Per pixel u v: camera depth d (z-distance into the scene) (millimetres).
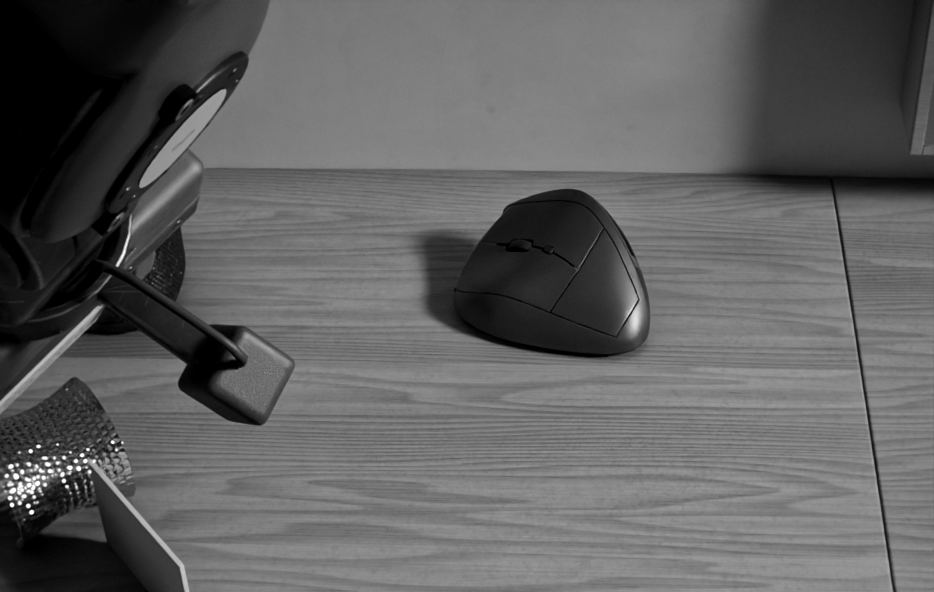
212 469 890
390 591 829
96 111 356
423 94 1043
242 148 1073
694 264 1007
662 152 1064
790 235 1026
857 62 1015
